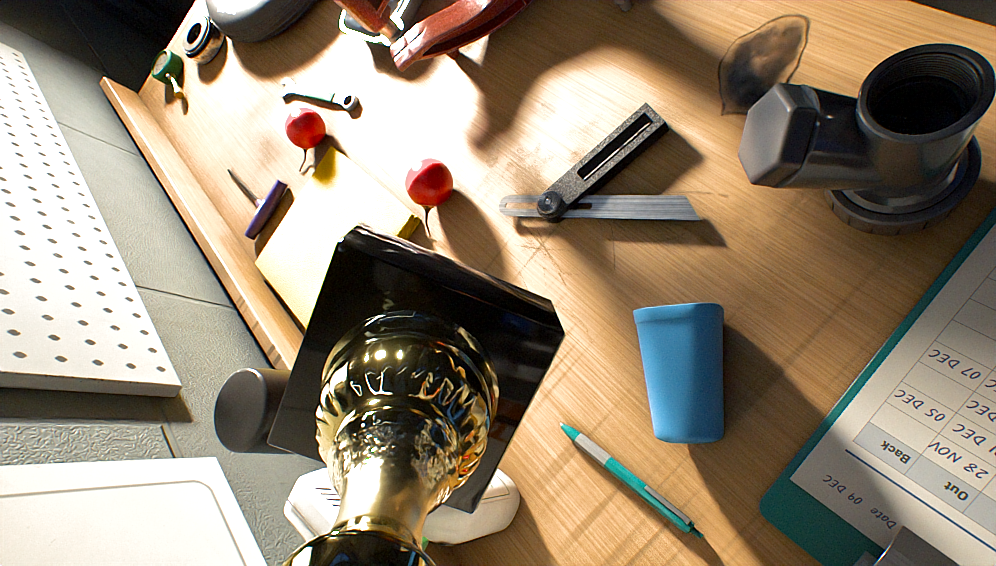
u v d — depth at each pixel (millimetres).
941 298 370
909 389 368
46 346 414
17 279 452
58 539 307
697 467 427
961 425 351
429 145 643
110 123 916
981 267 364
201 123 910
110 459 387
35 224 528
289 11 798
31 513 309
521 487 495
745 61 478
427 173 569
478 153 604
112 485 355
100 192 697
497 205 576
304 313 662
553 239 534
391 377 149
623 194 508
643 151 506
